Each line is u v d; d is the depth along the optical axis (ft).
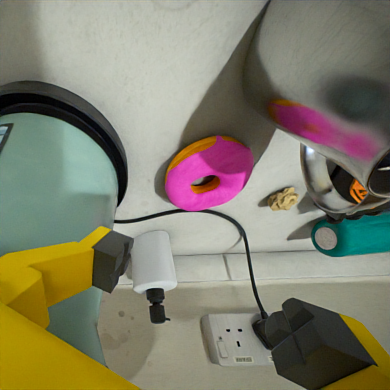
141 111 0.564
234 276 1.341
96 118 0.521
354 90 0.262
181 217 1.035
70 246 0.178
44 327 0.166
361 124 0.261
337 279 1.330
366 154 0.263
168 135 0.629
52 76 0.488
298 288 1.313
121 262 0.203
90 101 0.539
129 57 0.458
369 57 0.245
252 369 1.074
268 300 1.281
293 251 1.422
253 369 1.074
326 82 0.293
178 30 0.420
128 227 1.113
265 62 0.396
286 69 0.352
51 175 0.394
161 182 0.810
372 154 0.255
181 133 0.624
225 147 0.573
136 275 1.070
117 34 0.424
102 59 0.460
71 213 0.388
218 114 0.574
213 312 1.261
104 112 0.565
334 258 1.367
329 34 0.284
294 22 0.331
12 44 0.435
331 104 0.292
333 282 1.320
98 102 0.541
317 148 0.359
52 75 0.486
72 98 0.495
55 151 0.427
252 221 1.079
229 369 1.081
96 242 0.194
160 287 0.998
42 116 0.469
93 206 0.445
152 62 0.467
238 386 1.036
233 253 1.450
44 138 0.431
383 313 1.190
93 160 0.499
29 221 0.331
